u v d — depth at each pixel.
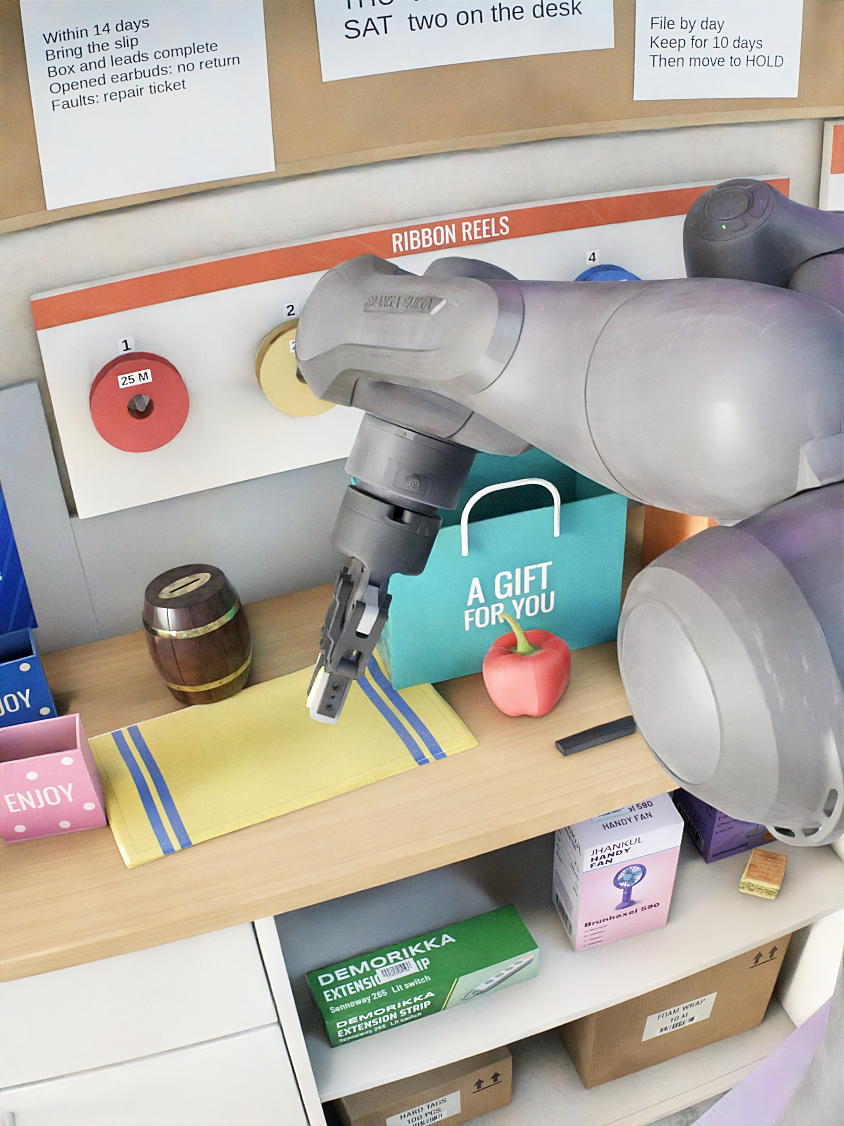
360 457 0.834
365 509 0.834
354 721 1.100
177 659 1.084
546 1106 1.551
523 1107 1.553
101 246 1.009
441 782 1.031
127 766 1.061
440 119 1.036
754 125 1.155
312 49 0.960
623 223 1.150
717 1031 1.590
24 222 0.960
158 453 1.121
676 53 1.068
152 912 0.923
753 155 1.176
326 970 1.270
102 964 0.941
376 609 0.812
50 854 0.978
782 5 1.070
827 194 1.212
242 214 1.038
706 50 1.076
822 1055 0.454
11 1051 0.972
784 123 1.165
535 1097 1.566
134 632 1.237
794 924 1.337
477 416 0.731
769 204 0.783
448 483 0.831
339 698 0.852
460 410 0.728
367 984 1.252
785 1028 1.617
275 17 0.932
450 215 1.095
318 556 1.264
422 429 0.756
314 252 1.059
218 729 1.101
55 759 0.947
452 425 0.740
